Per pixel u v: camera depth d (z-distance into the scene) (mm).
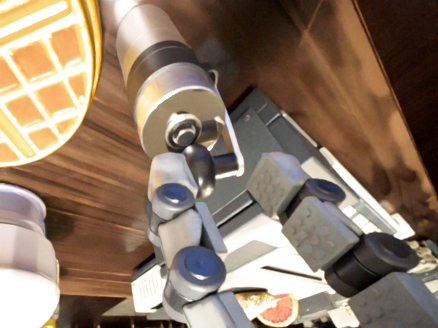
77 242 415
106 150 266
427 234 688
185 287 53
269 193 95
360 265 67
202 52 200
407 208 520
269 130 197
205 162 119
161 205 70
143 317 4945
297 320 2468
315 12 190
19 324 226
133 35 153
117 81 208
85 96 177
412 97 1402
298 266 416
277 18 189
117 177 303
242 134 218
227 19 184
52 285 245
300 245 83
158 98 113
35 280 224
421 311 54
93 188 312
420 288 57
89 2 149
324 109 268
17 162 214
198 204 72
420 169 401
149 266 487
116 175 300
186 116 120
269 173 94
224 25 187
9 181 280
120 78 206
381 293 63
